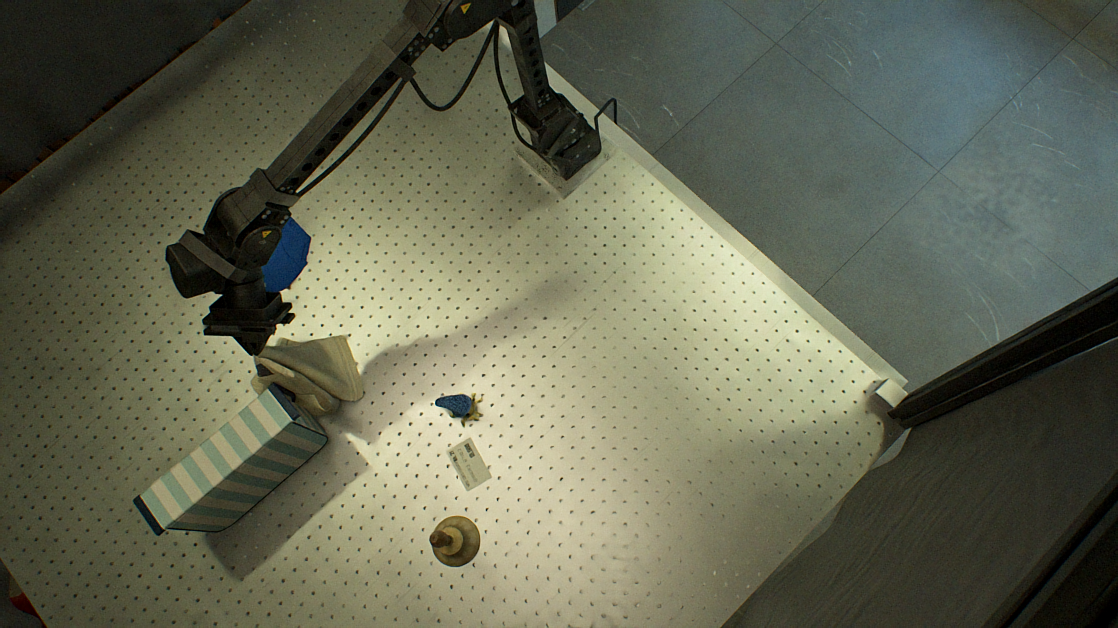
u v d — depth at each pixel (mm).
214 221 1043
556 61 2566
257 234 1008
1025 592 380
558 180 1462
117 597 1317
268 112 1571
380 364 1398
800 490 1292
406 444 1354
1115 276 2247
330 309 1434
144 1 1492
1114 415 647
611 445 1332
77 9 1403
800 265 2314
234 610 1291
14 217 1532
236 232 1004
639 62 2546
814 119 2449
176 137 1559
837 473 1296
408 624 1268
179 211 1511
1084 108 2405
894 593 742
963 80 2457
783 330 1372
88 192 1535
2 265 1500
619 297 1407
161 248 1490
